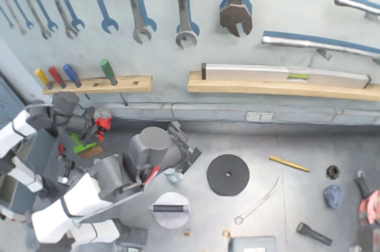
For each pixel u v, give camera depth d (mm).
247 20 395
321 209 628
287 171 743
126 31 488
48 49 542
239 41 487
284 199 681
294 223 620
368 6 307
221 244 617
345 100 617
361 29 366
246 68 519
